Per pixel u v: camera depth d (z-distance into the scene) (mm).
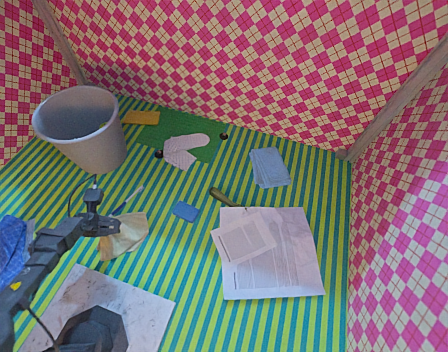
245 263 831
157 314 728
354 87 835
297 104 969
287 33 764
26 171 1002
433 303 481
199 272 812
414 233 582
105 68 1154
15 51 934
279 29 762
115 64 1112
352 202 961
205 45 889
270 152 1071
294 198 976
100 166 942
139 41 967
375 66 759
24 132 1057
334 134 1031
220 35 840
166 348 696
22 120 1033
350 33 708
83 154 845
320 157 1093
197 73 1005
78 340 621
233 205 923
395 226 657
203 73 995
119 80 1191
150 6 837
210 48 892
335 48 754
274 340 715
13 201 928
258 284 796
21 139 1053
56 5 960
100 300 743
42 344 681
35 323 720
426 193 583
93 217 638
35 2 942
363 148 991
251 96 1012
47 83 1094
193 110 1196
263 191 989
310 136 1085
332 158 1092
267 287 791
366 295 692
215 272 814
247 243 869
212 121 1188
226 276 807
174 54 964
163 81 1102
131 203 940
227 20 791
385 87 802
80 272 784
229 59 904
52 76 1108
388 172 770
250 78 942
